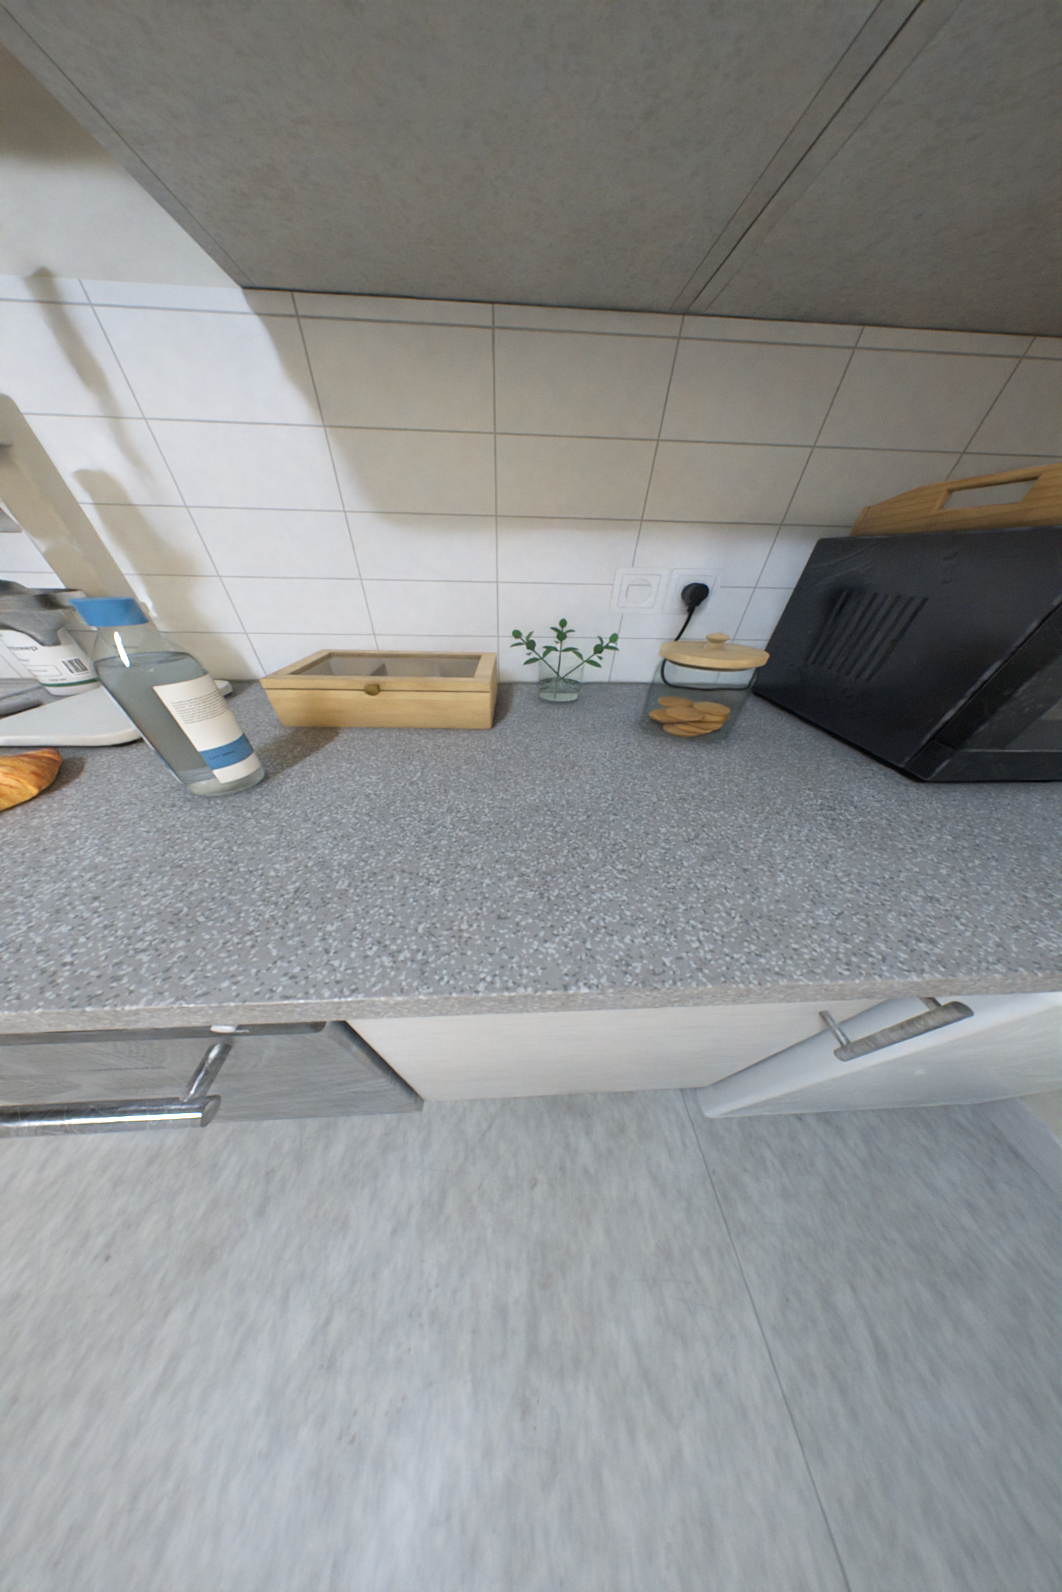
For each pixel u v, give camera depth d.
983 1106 0.779
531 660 0.567
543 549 0.563
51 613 0.399
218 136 0.247
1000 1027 0.307
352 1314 0.556
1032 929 0.247
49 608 0.393
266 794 0.365
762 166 0.257
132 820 0.326
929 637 0.387
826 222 0.298
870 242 0.315
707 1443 0.480
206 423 0.456
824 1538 0.434
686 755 0.458
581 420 0.469
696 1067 0.563
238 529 0.530
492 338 0.420
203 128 0.242
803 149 0.246
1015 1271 0.602
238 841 0.305
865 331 0.428
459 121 0.235
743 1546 0.430
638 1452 0.474
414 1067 0.481
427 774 0.405
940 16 0.185
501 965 0.218
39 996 0.197
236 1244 0.609
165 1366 0.517
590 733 0.509
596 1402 0.502
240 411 0.451
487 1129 0.738
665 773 0.418
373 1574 0.414
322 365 0.428
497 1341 0.539
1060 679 0.313
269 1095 0.510
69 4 0.188
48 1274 0.580
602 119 0.232
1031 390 0.468
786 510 0.542
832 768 0.437
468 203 0.289
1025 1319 0.564
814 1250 0.617
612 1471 0.464
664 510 0.536
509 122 0.235
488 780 0.397
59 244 0.372
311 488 0.502
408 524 0.534
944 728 0.374
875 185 0.268
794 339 0.430
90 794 0.359
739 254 0.331
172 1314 0.552
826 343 0.433
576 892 0.266
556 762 0.435
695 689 0.687
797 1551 0.428
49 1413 0.487
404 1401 0.499
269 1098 0.526
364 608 0.609
